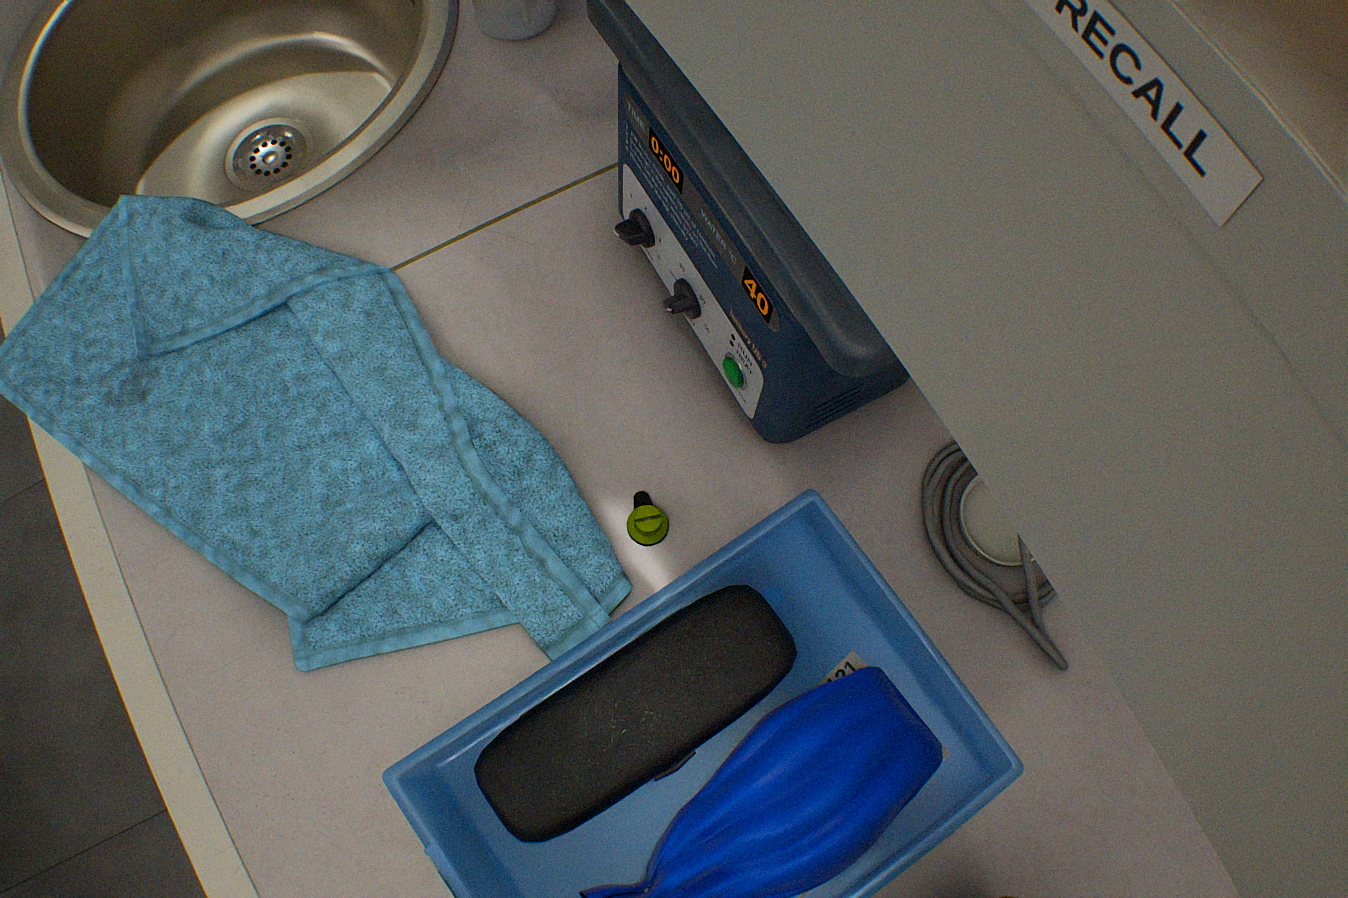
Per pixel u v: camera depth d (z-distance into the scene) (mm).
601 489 618
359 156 699
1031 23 127
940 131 167
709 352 626
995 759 458
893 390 644
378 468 617
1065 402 172
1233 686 159
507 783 437
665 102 492
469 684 576
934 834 423
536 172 698
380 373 623
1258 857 171
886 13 162
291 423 626
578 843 459
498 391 639
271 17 919
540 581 587
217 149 894
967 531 608
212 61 924
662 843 441
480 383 631
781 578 505
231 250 647
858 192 203
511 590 585
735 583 504
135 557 598
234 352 643
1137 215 133
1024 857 543
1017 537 607
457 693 574
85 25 790
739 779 444
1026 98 142
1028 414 185
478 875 431
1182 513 154
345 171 695
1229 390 131
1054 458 183
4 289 664
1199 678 168
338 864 538
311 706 569
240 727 564
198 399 631
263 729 564
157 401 631
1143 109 116
